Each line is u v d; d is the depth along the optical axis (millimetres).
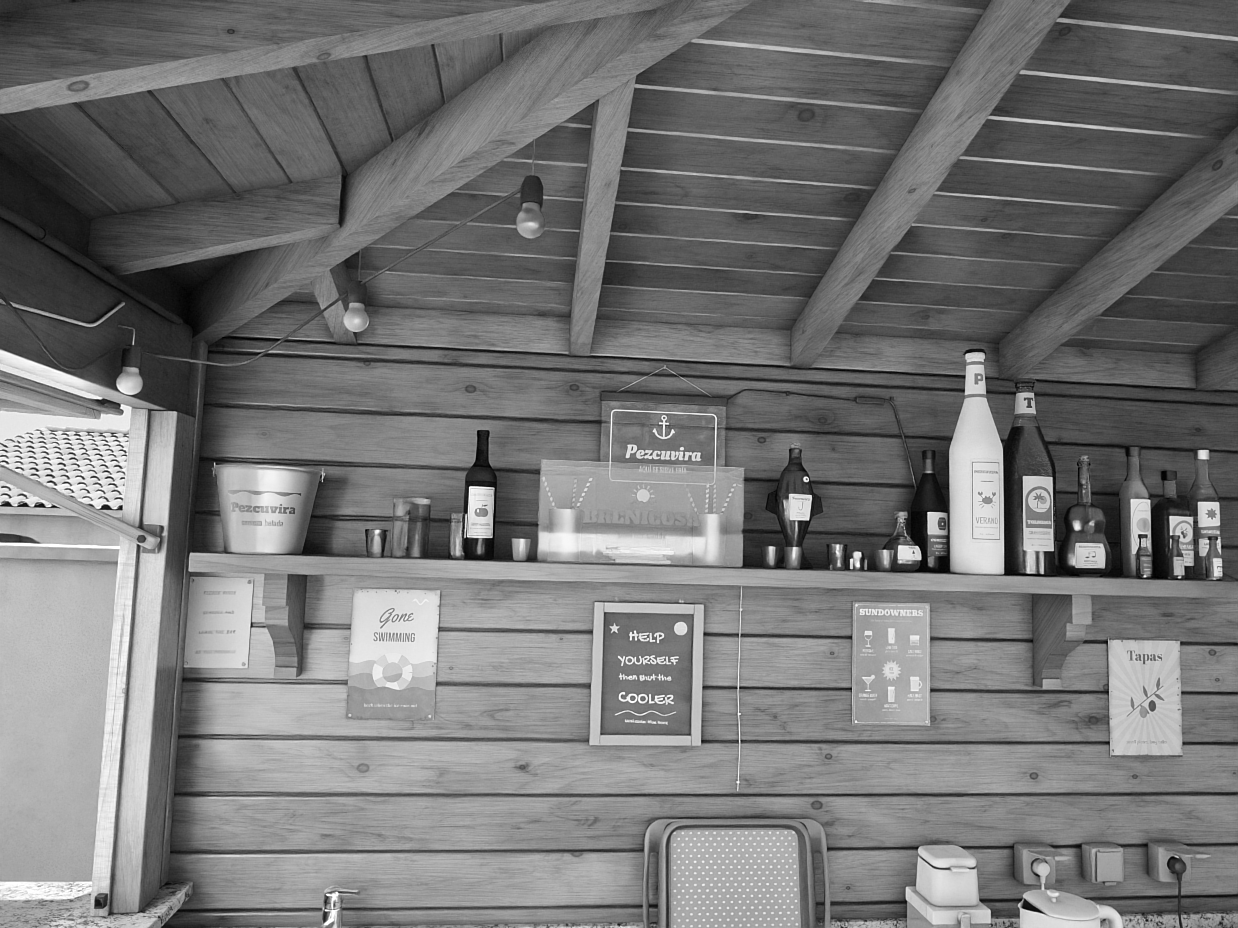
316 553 1977
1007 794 2107
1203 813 2150
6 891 1793
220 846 1898
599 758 2004
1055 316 1970
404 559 1811
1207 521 2113
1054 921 1699
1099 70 1354
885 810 2064
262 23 1018
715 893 1973
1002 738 2111
